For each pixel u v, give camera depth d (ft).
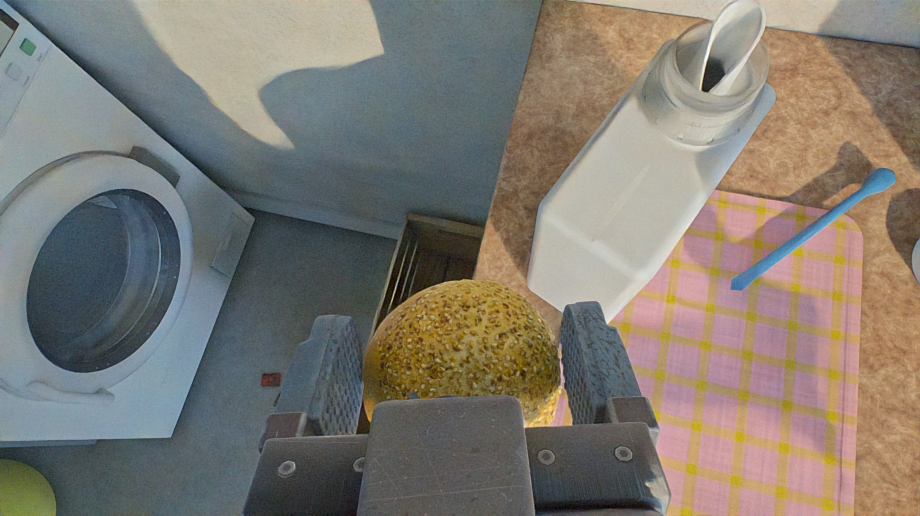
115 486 4.305
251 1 2.233
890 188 1.517
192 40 2.625
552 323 1.475
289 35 2.391
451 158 3.132
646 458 0.401
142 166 3.254
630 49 1.723
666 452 1.342
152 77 3.099
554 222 0.987
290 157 3.720
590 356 0.517
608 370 0.497
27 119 2.635
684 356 1.409
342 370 0.560
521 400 0.595
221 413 4.417
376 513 0.307
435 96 2.562
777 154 1.574
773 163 1.567
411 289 4.586
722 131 0.982
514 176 1.619
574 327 0.556
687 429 1.355
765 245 1.482
